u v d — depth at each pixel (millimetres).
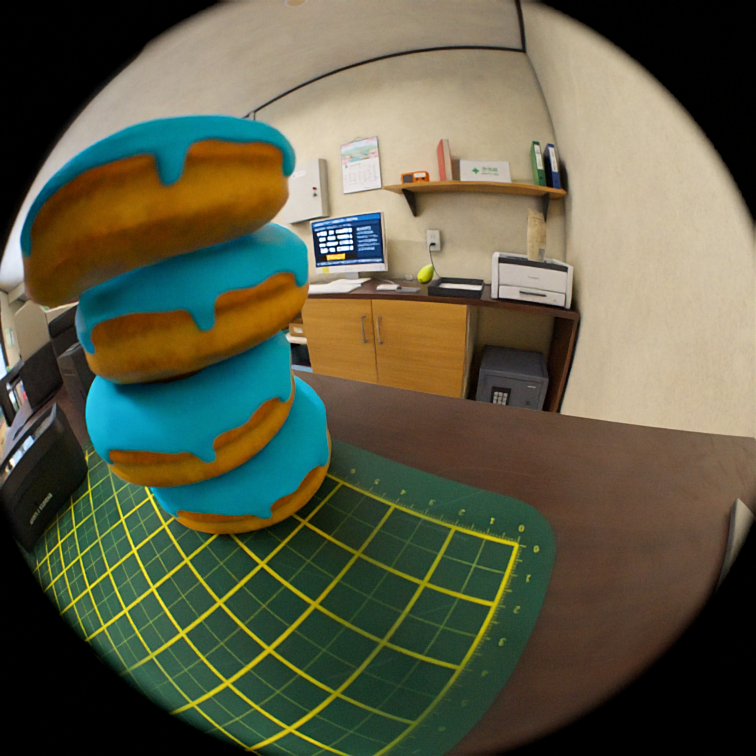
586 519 75
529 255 956
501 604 54
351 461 121
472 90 812
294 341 1653
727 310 86
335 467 118
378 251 1456
